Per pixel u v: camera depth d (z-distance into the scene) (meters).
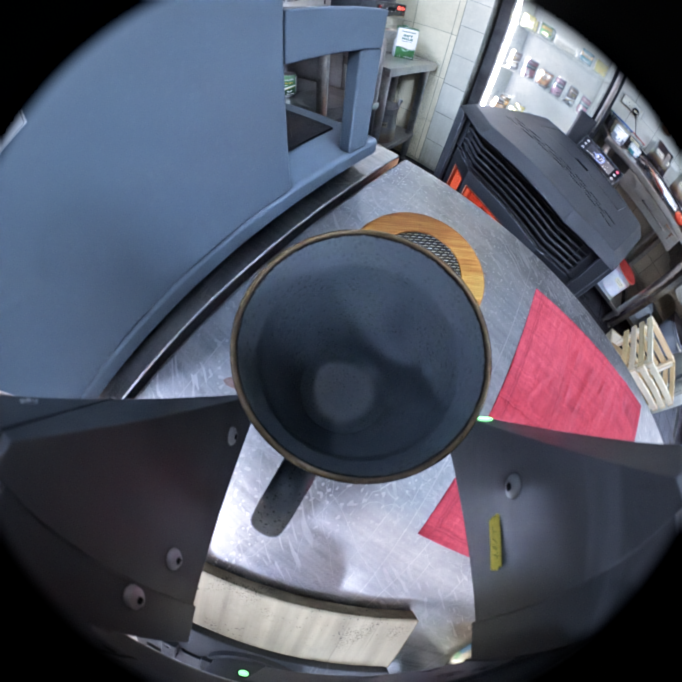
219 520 0.154
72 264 0.090
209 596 0.119
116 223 0.100
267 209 0.194
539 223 0.537
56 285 0.086
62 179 0.058
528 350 0.202
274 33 0.075
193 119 0.093
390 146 1.251
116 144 0.071
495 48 0.582
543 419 0.185
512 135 0.495
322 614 0.122
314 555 0.151
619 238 0.428
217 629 0.108
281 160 0.164
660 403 0.759
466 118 0.586
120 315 0.140
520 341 0.204
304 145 0.217
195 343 0.190
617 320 1.152
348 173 0.249
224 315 0.198
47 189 0.054
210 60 0.070
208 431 0.067
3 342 0.063
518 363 0.198
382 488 0.168
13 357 0.073
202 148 0.111
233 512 0.157
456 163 0.709
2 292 0.054
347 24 0.090
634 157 0.541
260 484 0.165
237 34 0.064
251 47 0.076
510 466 0.056
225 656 0.087
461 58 0.738
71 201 0.070
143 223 0.115
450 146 0.690
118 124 0.064
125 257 0.119
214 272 0.208
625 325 1.274
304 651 0.108
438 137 1.252
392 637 0.115
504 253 0.232
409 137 1.313
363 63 0.130
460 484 0.082
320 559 0.150
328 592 0.142
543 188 0.457
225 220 0.167
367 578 0.147
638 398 0.196
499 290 0.219
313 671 0.093
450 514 0.162
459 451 0.088
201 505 0.060
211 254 0.180
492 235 0.238
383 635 0.116
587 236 0.428
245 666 0.081
